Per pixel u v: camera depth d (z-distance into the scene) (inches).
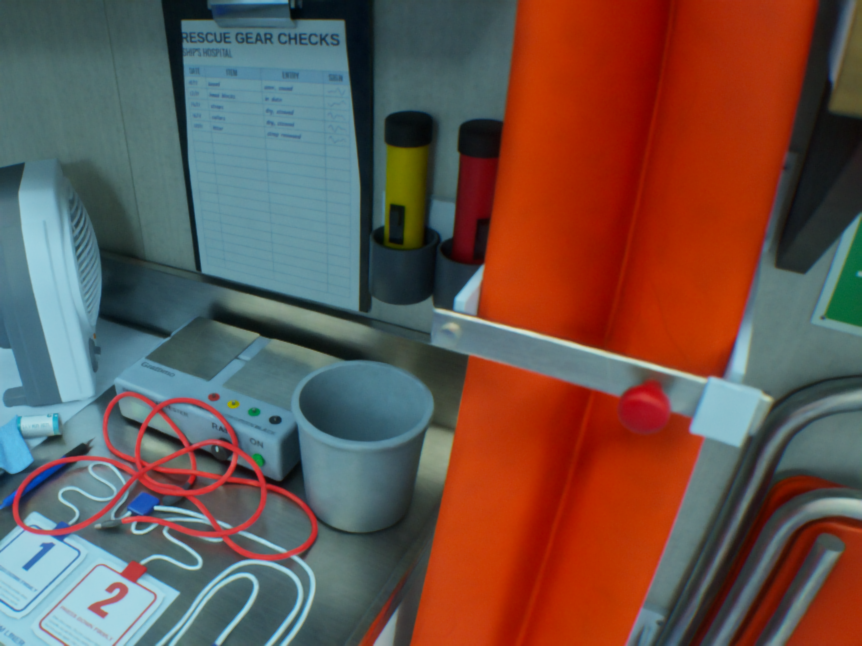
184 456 31.01
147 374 32.22
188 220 34.86
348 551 25.64
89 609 24.97
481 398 17.39
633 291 15.44
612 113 13.43
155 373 32.20
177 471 29.73
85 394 34.81
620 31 12.47
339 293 30.54
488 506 19.50
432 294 28.37
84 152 36.97
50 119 37.27
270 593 24.66
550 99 13.02
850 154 10.74
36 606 25.48
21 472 31.58
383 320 30.59
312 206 29.09
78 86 34.72
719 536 23.56
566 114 13.19
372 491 24.67
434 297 25.63
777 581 21.84
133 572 25.88
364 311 30.21
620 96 13.31
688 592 25.37
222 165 30.93
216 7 26.44
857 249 17.77
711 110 11.69
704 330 13.20
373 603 23.18
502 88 22.48
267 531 26.97
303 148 27.91
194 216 33.60
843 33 9.17
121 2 30.37
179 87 30.17
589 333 16.96
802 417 20.03
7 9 34.92
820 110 16.22
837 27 10.00
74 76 34.53
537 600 23.05
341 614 23.54
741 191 11.55
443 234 26.18
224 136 30.03
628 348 15.71
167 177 34.23
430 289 26.27
